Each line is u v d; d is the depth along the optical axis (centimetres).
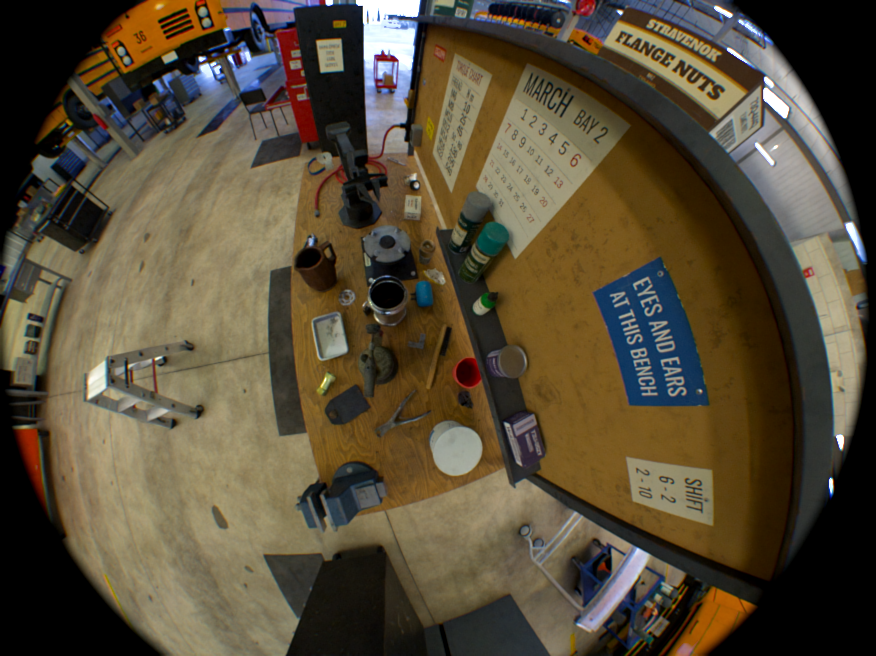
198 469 86.7
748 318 7.6
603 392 27.3
